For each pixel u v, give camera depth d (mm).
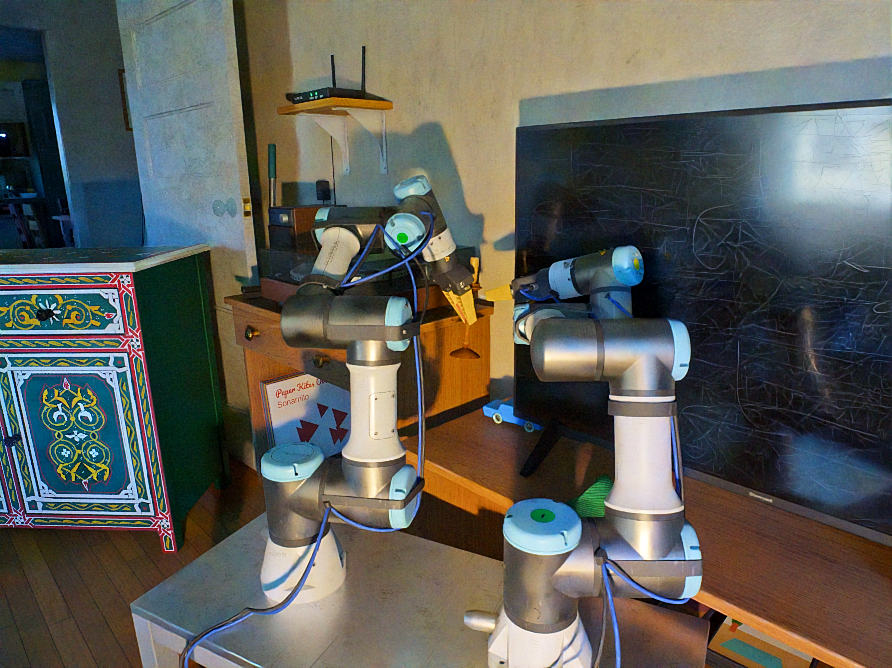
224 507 1985
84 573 1655
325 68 1864
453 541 1182
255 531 1028
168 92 2092
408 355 1328
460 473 1116
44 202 6479
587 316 895
